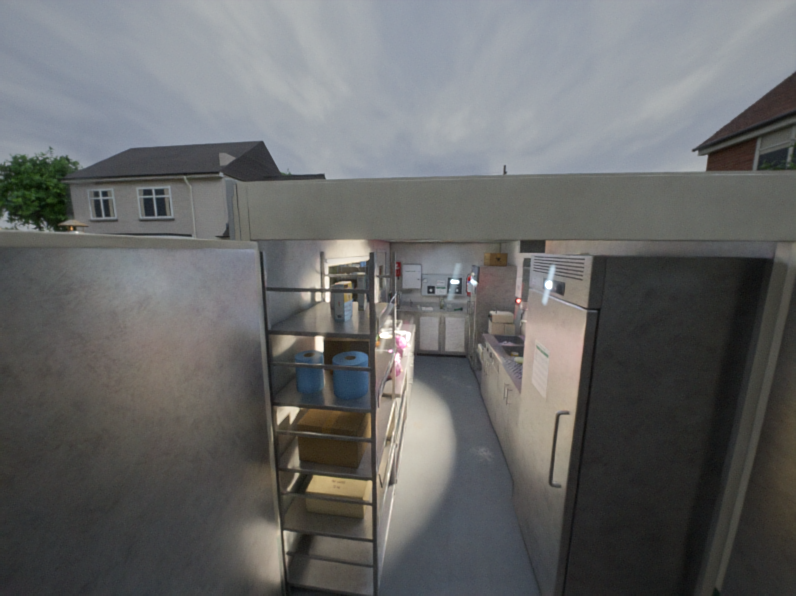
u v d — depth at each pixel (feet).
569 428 4.120
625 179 3.098
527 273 10.040
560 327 4.491
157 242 2.336
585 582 4.344
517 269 13.396
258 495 3.760
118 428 2.063
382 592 5.123
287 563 4.973
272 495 4.090
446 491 7.349
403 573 5.438
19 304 1.546
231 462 3.245
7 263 1.496
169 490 2.478
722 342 3.586
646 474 3.967
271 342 4.362
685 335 3.628
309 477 5.888
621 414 3.882
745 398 3.585
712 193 3.014
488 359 10.909
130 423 2.147
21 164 40.379
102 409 1.960
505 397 8.113
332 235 3.592
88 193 38.582
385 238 3.517
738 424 3.657
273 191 3.599
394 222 3.474
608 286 3.653
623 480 4.021
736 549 3.348
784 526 2.900
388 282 17.256
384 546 5.624
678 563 4.112
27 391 1.584
